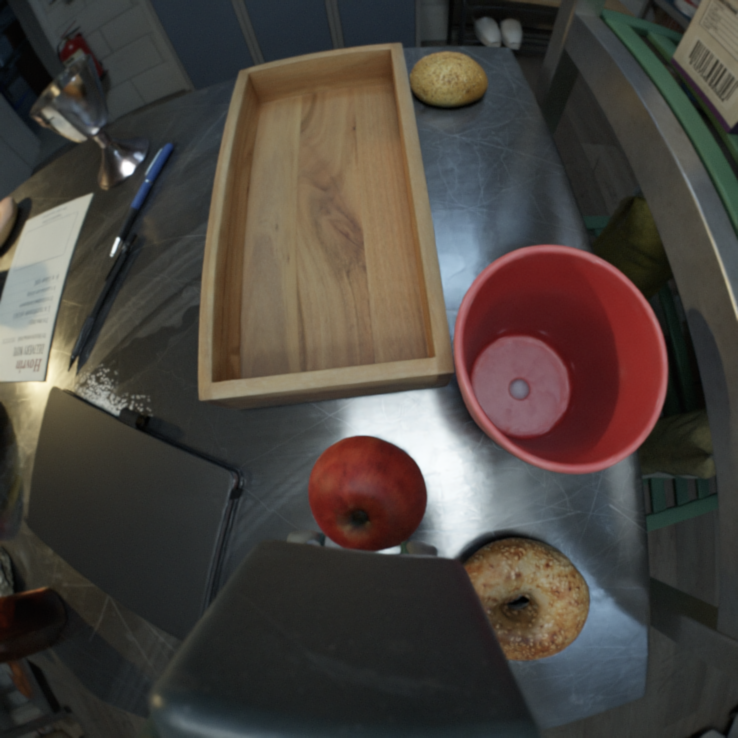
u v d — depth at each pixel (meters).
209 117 0.310
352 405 0.255
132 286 0.274
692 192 0.178
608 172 1.284
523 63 1.411
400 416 0.254
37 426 0.252
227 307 0.235
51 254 0.283
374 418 0.254
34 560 0.228
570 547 0.237
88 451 0.231
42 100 0.169
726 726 0.838
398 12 0.953
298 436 0.252
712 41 0.145
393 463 0.196
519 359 0.252
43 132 1.482
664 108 0.192
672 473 0.402
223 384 0.205
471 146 0.295
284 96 0.294
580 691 0.215
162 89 1.361
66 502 0.224
